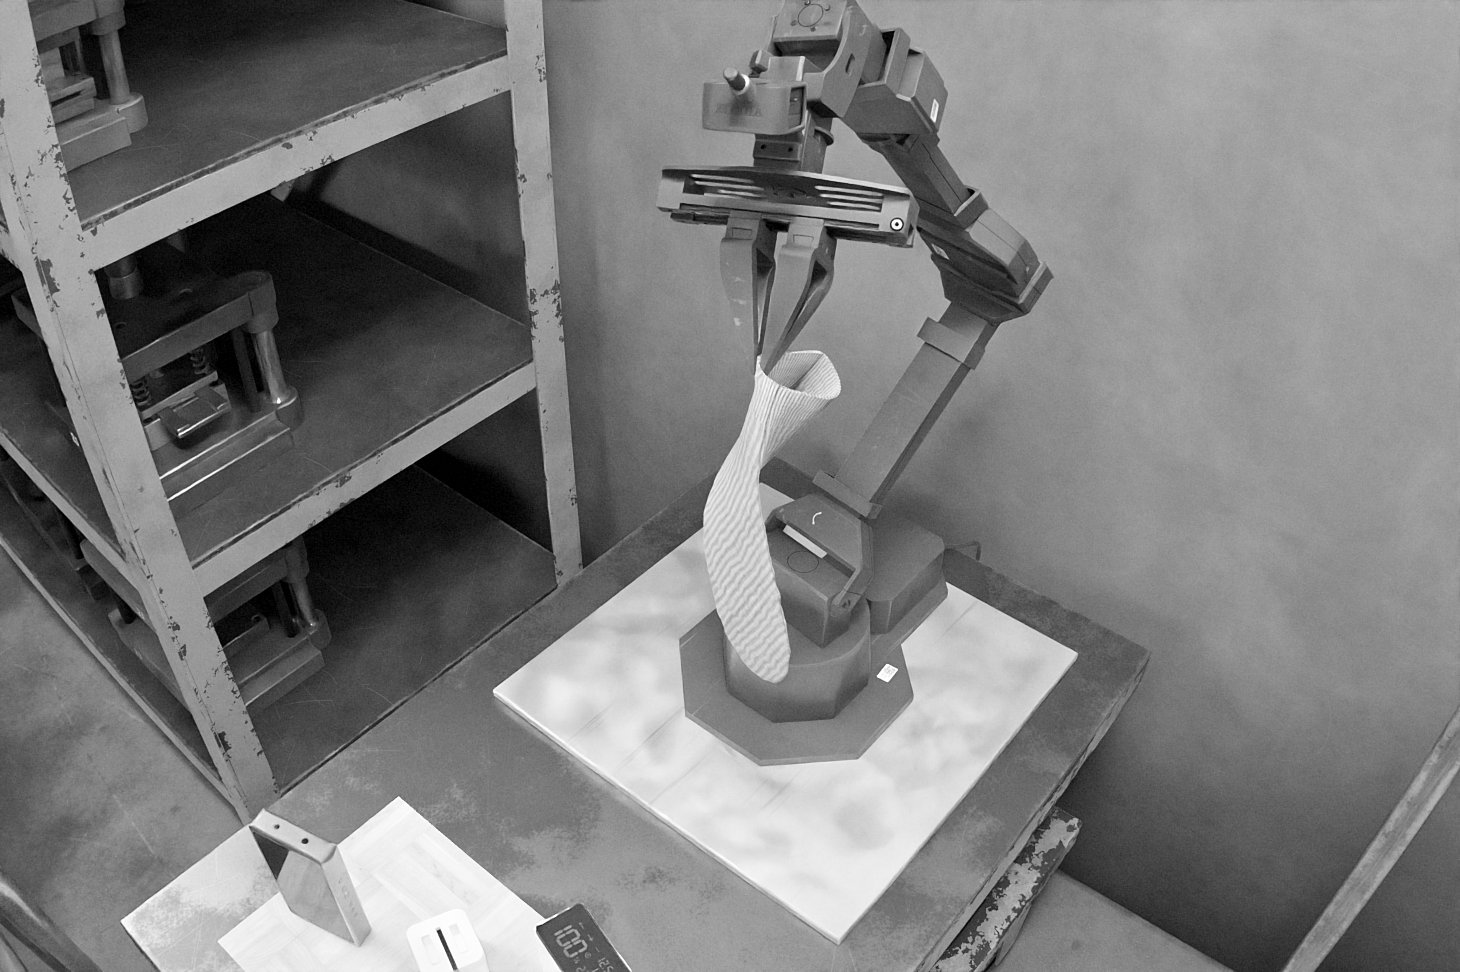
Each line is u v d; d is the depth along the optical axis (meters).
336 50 1.239
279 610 1.560
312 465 1.317
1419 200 0.836
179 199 1.002
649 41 1.265
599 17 1.293
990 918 1.240
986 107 1.049
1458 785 1.058
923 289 1.202
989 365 1.197
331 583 1.733
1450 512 0.941
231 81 1.175
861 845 0.952
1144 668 1.141
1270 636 1.131
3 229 0.948
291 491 1.281
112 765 1.595
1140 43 0.924
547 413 1.554
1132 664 1.121
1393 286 0.884
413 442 1.385
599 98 1.359
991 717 1.057
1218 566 1.133
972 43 1.024
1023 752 1.039
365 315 1.559
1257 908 1.322
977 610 1.159
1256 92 0.881
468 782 0.999
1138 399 1.101
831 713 1.036
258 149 1.047
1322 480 1.013
